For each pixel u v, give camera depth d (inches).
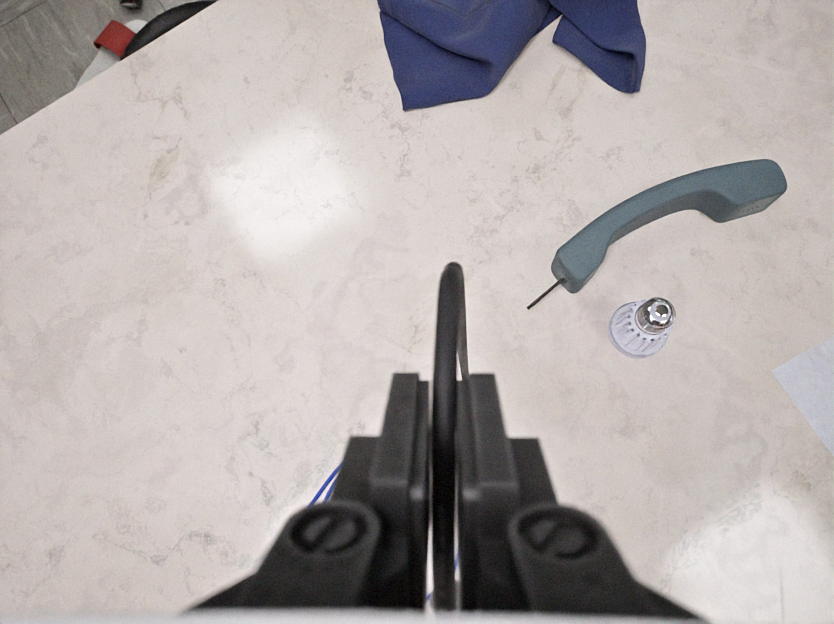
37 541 21.08
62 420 22.14
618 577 2.55
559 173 23.15
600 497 20.02
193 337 22.58
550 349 21.42
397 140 24.07
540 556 2.68
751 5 24.39
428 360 21.66
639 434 20.44
